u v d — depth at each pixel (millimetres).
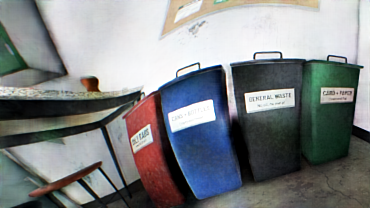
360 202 662
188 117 408
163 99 291
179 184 502
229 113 722
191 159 480
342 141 945
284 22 686
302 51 854
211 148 524
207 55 535
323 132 830
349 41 986
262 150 675
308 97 731
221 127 517
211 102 447
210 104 448
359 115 1277
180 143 421
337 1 747
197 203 545
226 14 444
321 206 634
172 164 461
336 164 943
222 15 431
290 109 661
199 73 367
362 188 749
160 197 396
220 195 625
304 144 953
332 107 784
